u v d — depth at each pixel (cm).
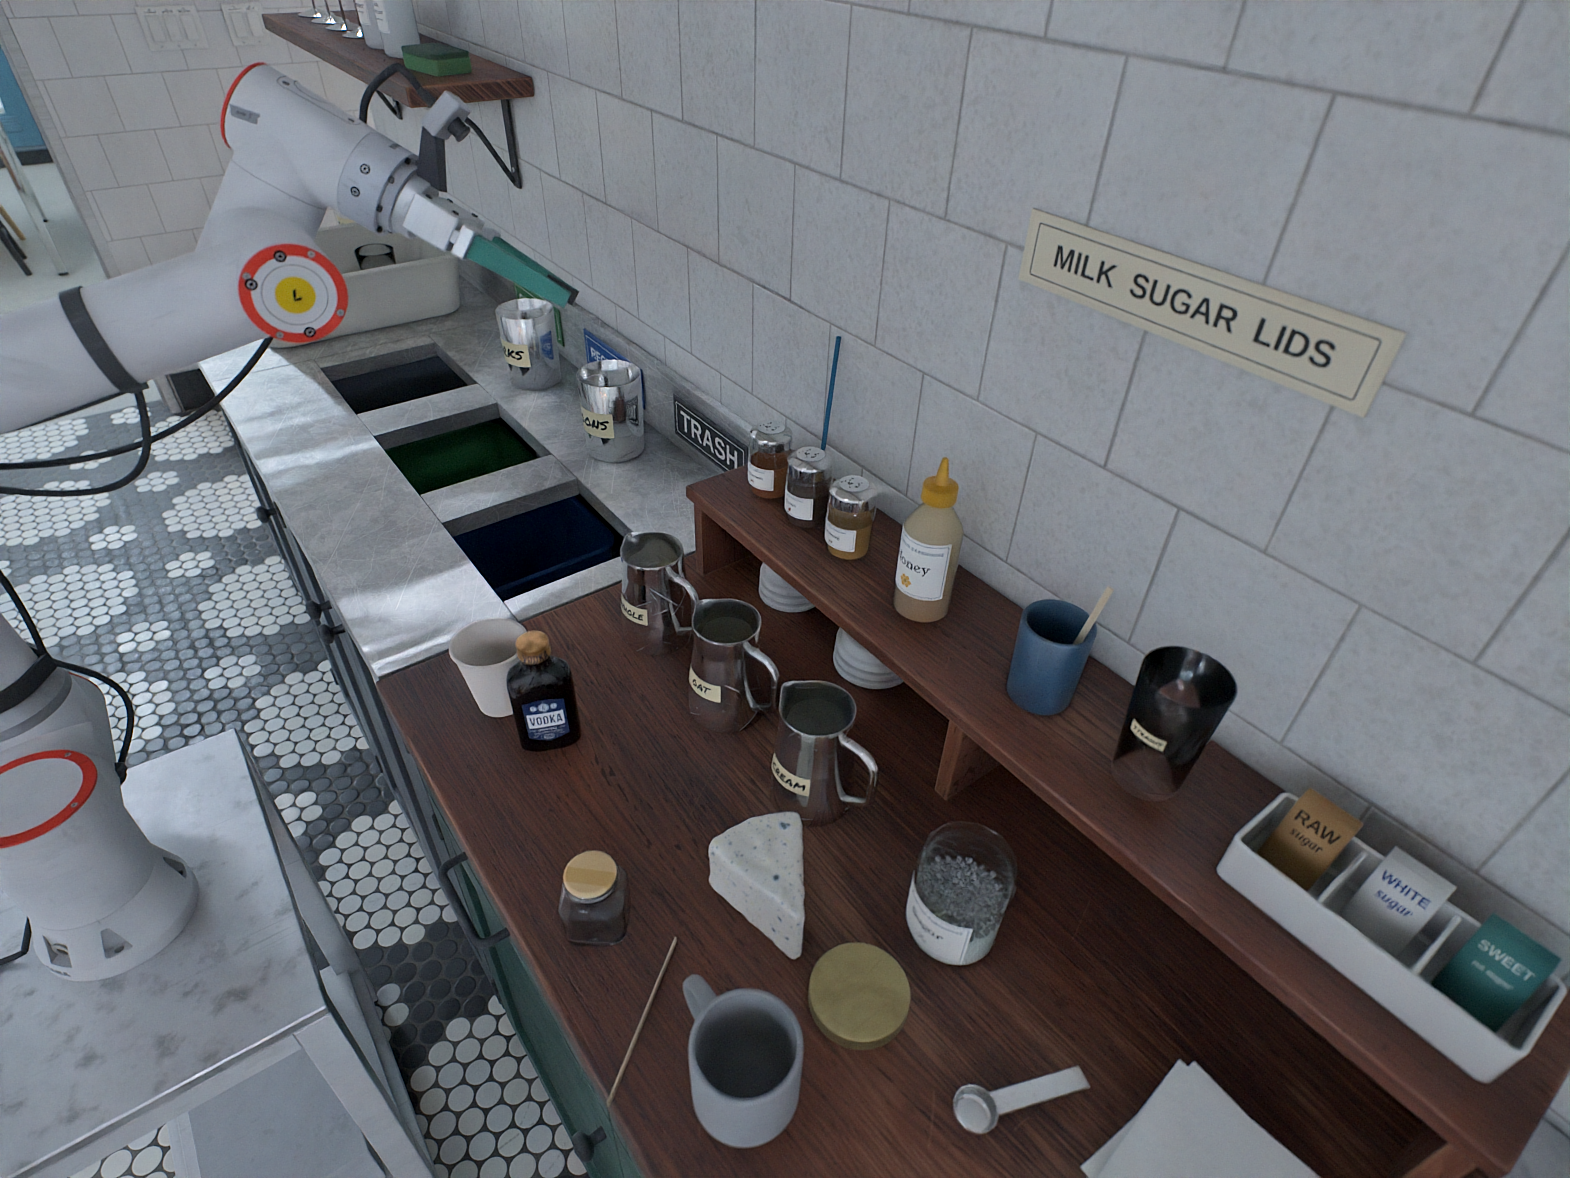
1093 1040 71.8
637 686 100.9
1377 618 64.9
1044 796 76.2
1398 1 51.1
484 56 150.5
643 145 120.8
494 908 98.1
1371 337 58.2
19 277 425.8
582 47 124.2
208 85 286.6
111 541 268.4
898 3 78.9
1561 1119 67.6
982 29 73.1
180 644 235.0
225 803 110.2
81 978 92.1
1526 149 49.0
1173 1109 63.7
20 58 257.9
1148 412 73.8
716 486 110.4
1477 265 52.6
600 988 73.8
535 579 148.8
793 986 74.5
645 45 112.0
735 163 106.1
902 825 87.4
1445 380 56.1
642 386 144.1
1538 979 58.4
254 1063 89.8
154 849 96.8
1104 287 72.4
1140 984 75.6
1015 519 90.6
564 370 162.6
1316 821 67.6
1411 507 60.3
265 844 105.9
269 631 240.1
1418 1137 66.0
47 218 492.8
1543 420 52.8
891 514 106.8
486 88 135.8
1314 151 57.2
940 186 82.6
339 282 72.9
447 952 171.7
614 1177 100.7
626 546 102.1
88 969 91.4
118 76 272.6
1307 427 63.9
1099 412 77.7
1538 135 48.4
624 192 129.6
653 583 98.9
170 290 68.0
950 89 77.8
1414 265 55.1
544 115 140.8
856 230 93.7
